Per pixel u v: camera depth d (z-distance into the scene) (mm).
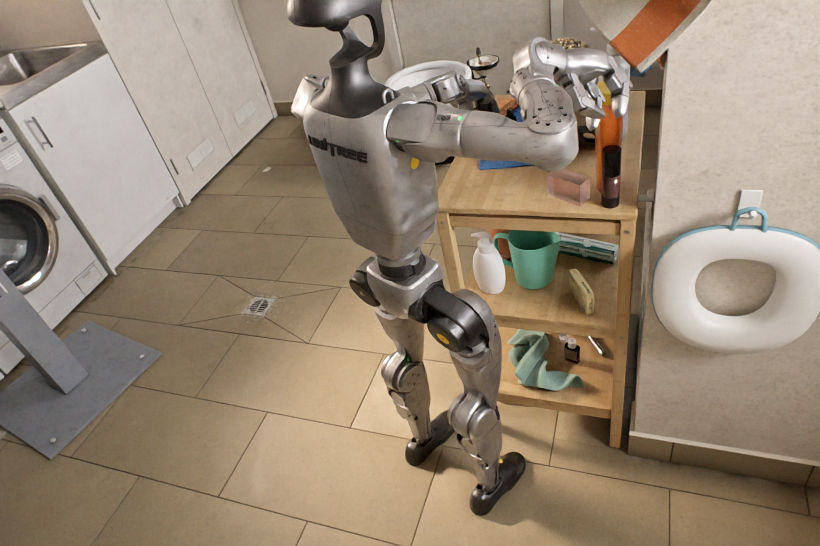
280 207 2893
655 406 1413
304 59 3460
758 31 821
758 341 1108
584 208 1122
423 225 1013
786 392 1249
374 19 832
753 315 1112
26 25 2617
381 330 2101
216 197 3099
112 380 2144
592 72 906
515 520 1485
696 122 934
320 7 780
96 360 2248
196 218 2968
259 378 2031
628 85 919
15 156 2249
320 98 916
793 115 880
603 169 1063
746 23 820
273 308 2307
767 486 1432
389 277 1120
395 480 1634
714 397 1329
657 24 855
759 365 1224
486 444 1347
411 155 873
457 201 1221
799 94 858
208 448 1840
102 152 2575
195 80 3081
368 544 1508
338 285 2342
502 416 1730
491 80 3177
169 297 2494
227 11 3274
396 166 896
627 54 904
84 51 2455
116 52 2607
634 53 897
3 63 2665
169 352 2223
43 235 2352
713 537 1366
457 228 2485
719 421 1376
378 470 1669
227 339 2218
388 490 1615
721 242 1004
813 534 1332
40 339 2008
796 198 963
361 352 2036
